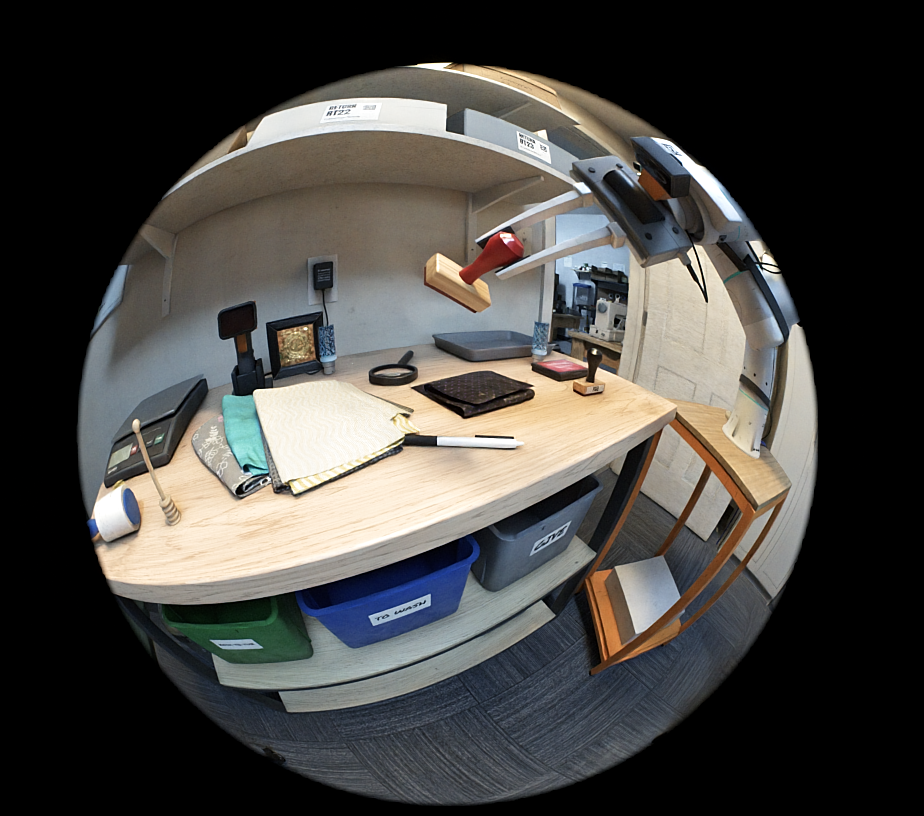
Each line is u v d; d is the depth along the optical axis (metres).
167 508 0.157
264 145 0.123
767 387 0.272
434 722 0.542
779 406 0.551
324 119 0.144
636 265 1.193
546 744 0.393
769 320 0.100
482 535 0.532
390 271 0.608
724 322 0.781
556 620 0.908
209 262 0.358
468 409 0.363
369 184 0.459
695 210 0.083
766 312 0.100
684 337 1.062
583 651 0.756
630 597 0.712
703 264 0.747
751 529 0.723
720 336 0.834
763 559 0.545
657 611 0.625
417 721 0.542
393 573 0.625
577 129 0.493
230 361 0.506
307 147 0.193
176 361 0.413
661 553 0.894
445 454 0.296
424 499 0.237
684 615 0.731
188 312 0.384
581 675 0.659
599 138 0.529
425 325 0.720
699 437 0.437
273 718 0.378
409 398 0.419
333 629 0.365
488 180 0.453
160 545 0.136
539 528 0.481
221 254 0.369
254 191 0.283
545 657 0.765
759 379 0.291
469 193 0.562
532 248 0.751
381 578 0.609
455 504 0.233
